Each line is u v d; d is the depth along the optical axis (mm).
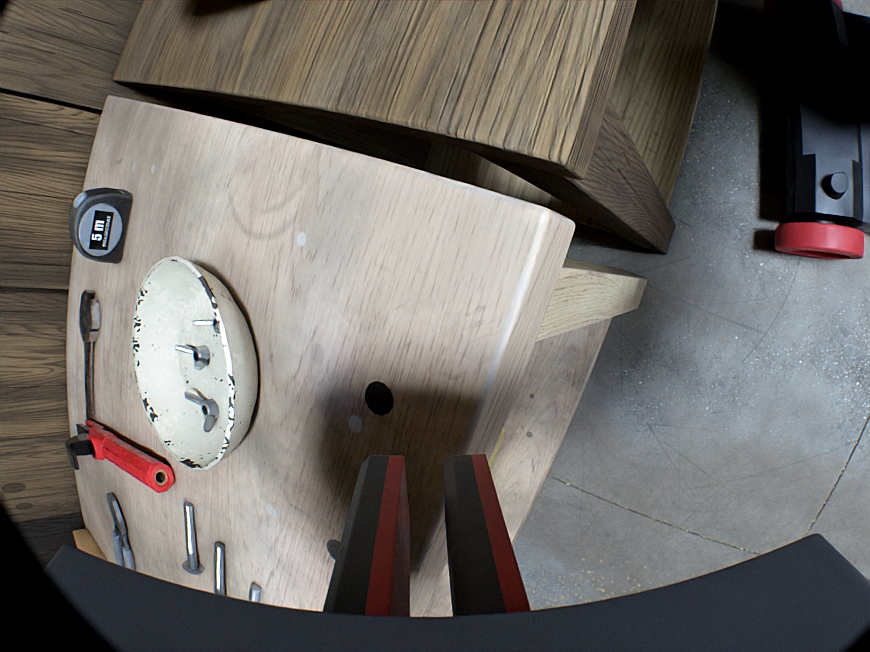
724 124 972
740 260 950
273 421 289
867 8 788
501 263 228
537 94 224
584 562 1041
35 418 463
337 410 265
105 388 429
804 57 727
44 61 371
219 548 312
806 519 817
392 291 252
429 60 251
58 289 502
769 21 917
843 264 842
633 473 1016
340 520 263
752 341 927
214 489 323
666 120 841
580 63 216
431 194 245
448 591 925
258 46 320
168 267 304
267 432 292
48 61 377
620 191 441
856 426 793
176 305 331
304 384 277
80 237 347
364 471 90
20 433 433
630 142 420
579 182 326
